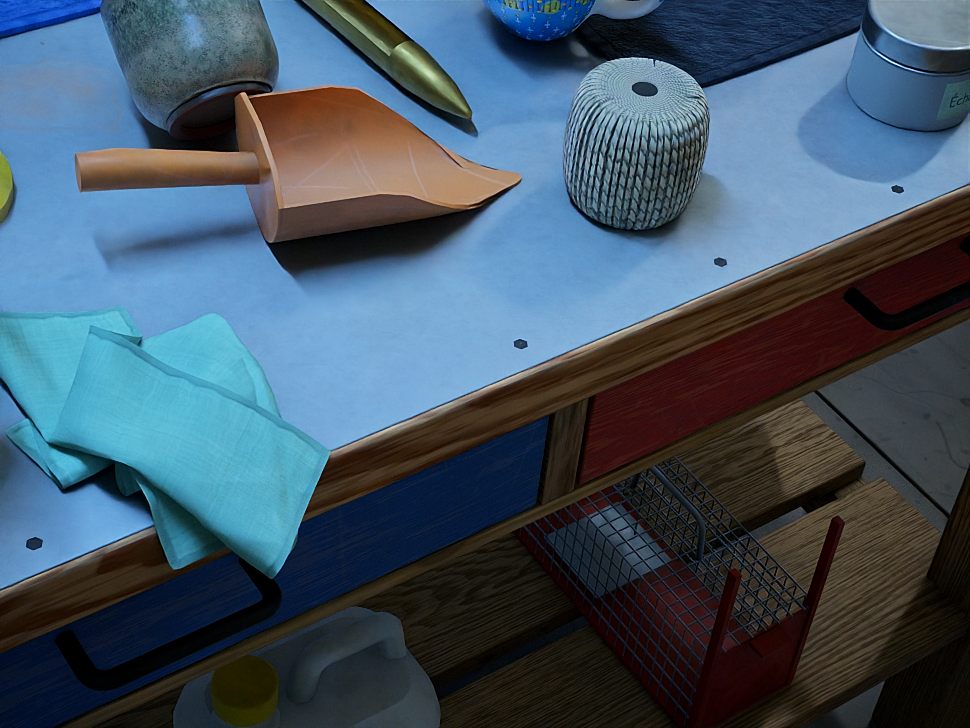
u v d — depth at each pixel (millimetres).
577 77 1090
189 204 978
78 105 1031
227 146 1016
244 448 832
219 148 1014
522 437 1014
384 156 1008
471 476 1010
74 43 1073
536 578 1611
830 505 1702
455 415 892
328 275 946
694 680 1541
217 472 820
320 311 926
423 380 897
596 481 1091
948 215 1048
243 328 913
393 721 1260
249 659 1229
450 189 1001
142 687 959
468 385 897
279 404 877
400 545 1012
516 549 1633
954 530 1594
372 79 1072
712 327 977
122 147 1007
